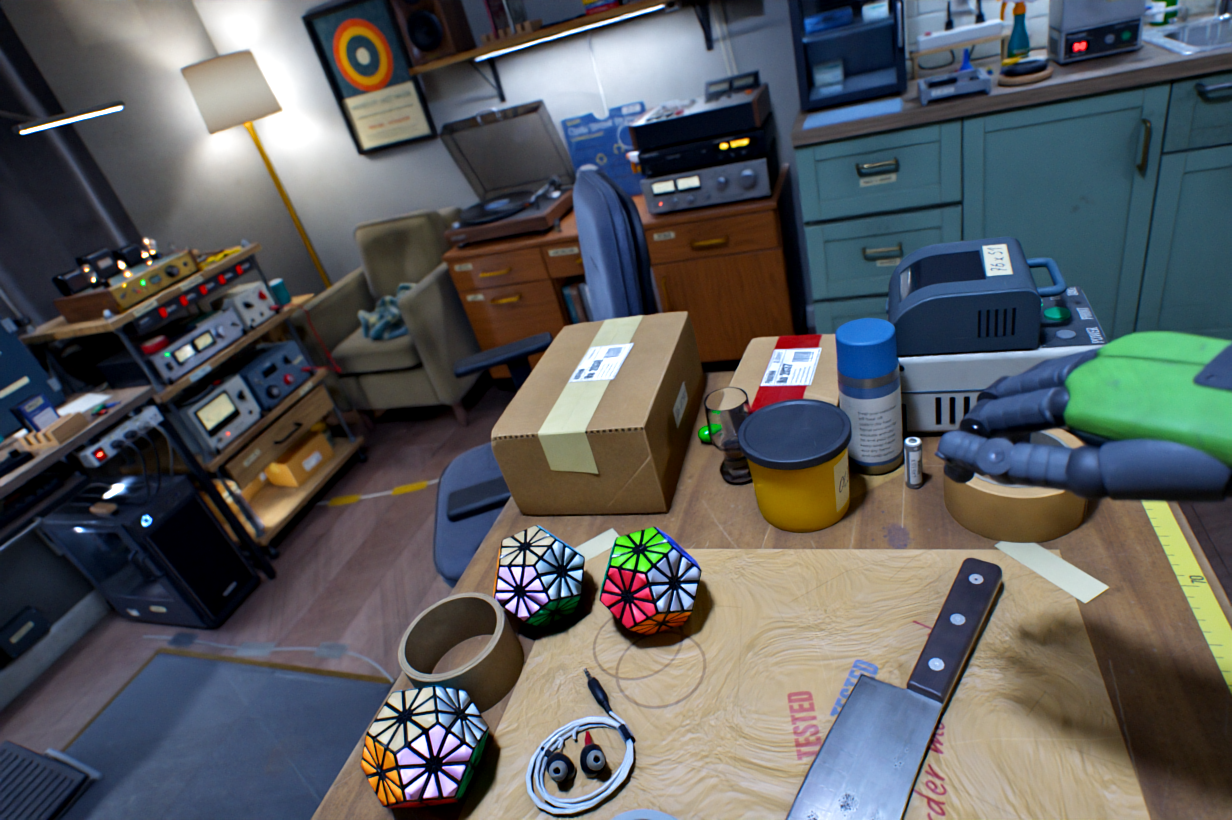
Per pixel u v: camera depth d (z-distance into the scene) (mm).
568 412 661
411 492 2450
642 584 505
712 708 474
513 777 467
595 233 1105
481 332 2664
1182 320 1822
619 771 446
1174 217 1686
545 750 471
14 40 2081
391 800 434
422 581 2019
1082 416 266
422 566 2078
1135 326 1867
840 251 1988
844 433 558
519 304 2538
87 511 1944
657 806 426
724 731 457
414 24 2282
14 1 2117
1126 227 1733
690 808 420
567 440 637
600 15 2103
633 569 508
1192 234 1700
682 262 2256
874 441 610
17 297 2056
